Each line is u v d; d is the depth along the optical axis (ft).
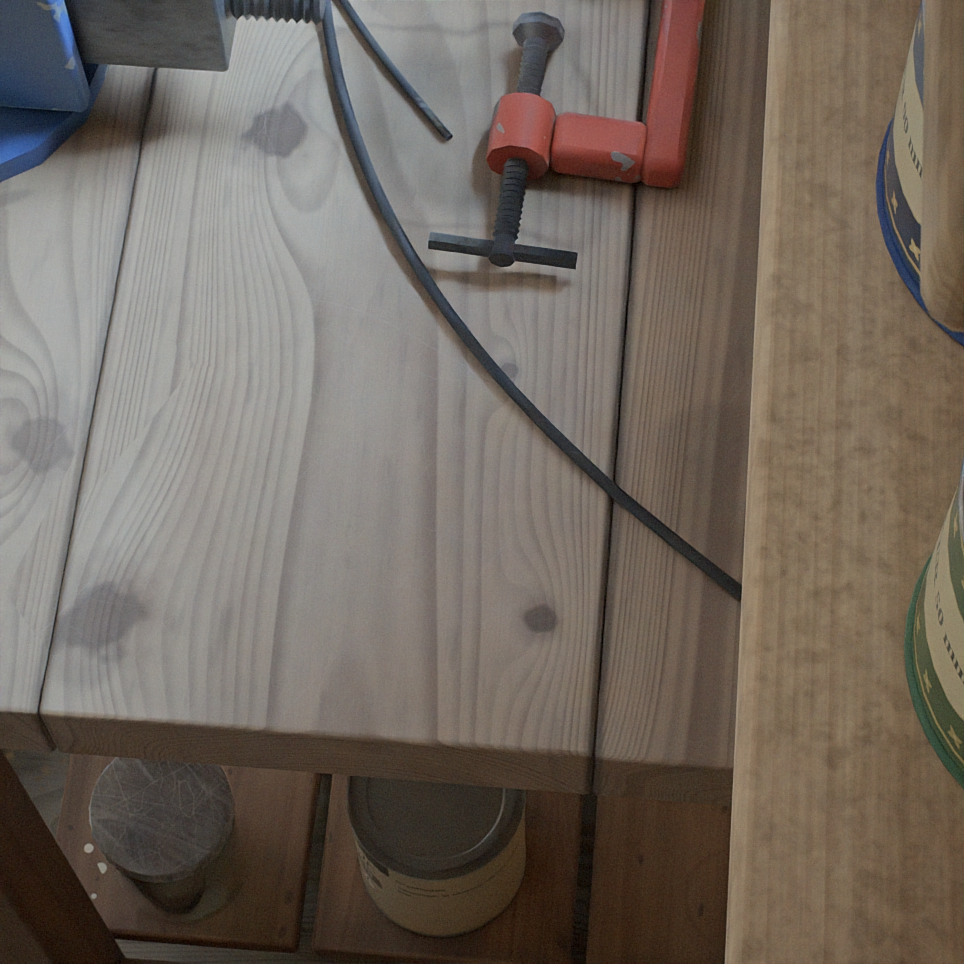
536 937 5.119
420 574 2.981
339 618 2.957
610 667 2.923
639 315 3.137
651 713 2.896
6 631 2.958
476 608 2.960
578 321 3.134
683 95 3.213
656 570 2.978
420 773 2.985
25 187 3.239
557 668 2.924
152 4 3.062
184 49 3.143
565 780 2.960
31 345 3.132
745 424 3.064
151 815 4.839
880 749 1.767
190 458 3.057
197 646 2.944
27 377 3.112
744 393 3.084
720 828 5.217
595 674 2.920
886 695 1.785
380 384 3.099
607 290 3.154
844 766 1.762
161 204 3.223
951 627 1.637
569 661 2.927
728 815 5.229
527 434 3.063
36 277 3.177
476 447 3.057
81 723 2.928
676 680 2.914
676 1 3.279
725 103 3.278
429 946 5.115
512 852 4.870
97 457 3.060
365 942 5.121
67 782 5.290
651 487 3.028
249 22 3.351
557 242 3.187
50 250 3.195
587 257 3.176
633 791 2.974
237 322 3.142
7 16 3.031
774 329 1.922
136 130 3.276
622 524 3.006
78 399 3.097
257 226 3.206
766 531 1.845
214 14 3.070
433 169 3.240
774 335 1.920
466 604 2.963
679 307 3.141
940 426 1.881
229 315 3.147
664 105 3.206
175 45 3.137
